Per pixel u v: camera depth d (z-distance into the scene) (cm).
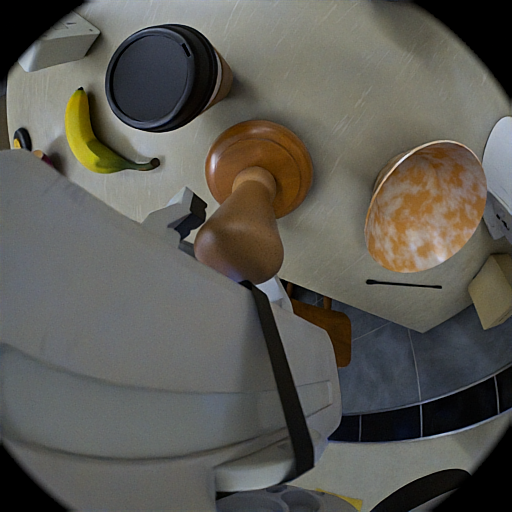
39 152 14.5
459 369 27.5
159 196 23.3
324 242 25.5
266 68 11.6
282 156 13.6
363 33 6.9
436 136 11.6
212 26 8.5
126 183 22.1
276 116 15.0
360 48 8.2
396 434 34.3
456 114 8.6
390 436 35.7
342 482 36.8
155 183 21.9
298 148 13.4
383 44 7.0
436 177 14.5
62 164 19.3
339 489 35.1
